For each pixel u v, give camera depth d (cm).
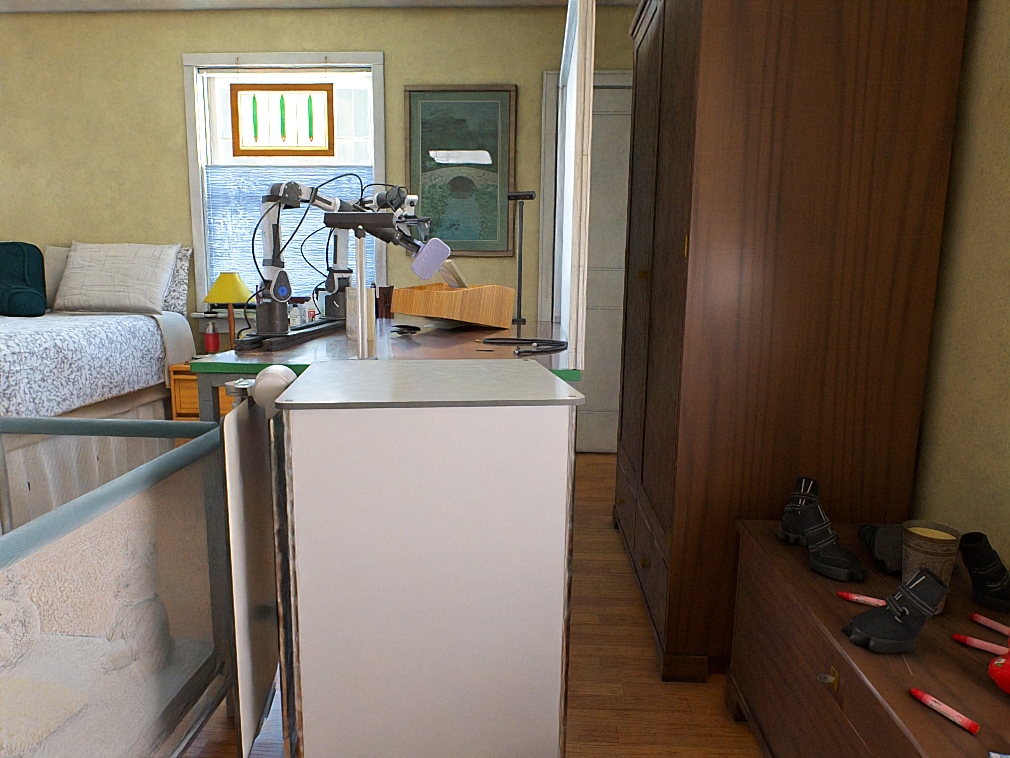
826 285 155.2
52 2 348.9
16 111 372.5
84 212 379.5
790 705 125.1
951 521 152.1
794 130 150.2
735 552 166.7
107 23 362.2
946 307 155.7
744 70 148.8
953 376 152.5
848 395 159.0
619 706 162.7
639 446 220.2
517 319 289.0
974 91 146.9
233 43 360.2
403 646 102.0
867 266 154.0
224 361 160.1
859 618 106.4
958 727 85.6
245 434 107.9
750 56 148.2
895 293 154.6
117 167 374.4
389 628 101.3
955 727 85.6
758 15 146.8
